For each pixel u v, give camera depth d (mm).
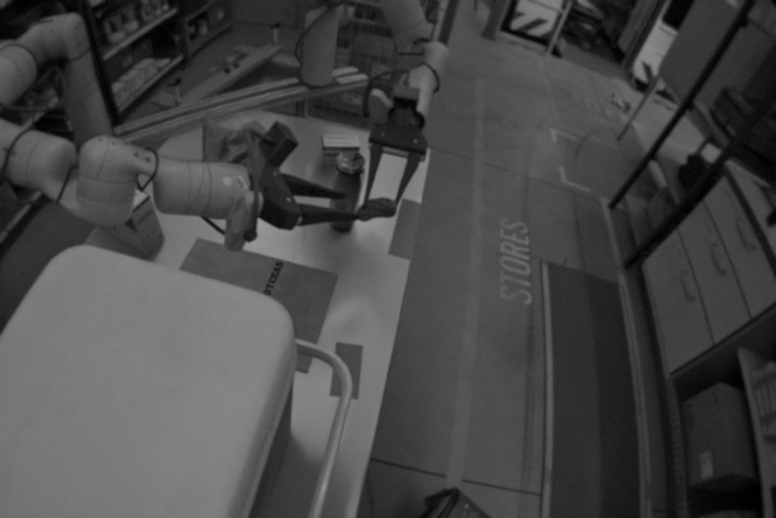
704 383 1553
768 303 1089
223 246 776
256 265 760
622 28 4352
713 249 1415
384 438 1484
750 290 1195
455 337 1758
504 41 3927
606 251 2202
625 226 2369
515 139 2721
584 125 3063
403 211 889
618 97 3640
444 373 1657
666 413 1604
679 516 1266
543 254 2107
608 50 4673
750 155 1326
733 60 1598
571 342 1807
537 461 1484
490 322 1822
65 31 601
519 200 2332
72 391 268
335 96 2167
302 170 928
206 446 262
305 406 630
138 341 297
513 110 2974
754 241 1201
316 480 570
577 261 2117
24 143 367
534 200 2355
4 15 1442
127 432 259
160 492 241
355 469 585
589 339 1829
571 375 1709
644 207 2300
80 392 268
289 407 452
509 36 3909
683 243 1676
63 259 329
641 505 1394
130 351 292
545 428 1559
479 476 1436
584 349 1794
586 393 1666
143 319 308
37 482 228
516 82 3308
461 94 2989
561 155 2707
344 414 397
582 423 1585
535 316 1871
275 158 480
